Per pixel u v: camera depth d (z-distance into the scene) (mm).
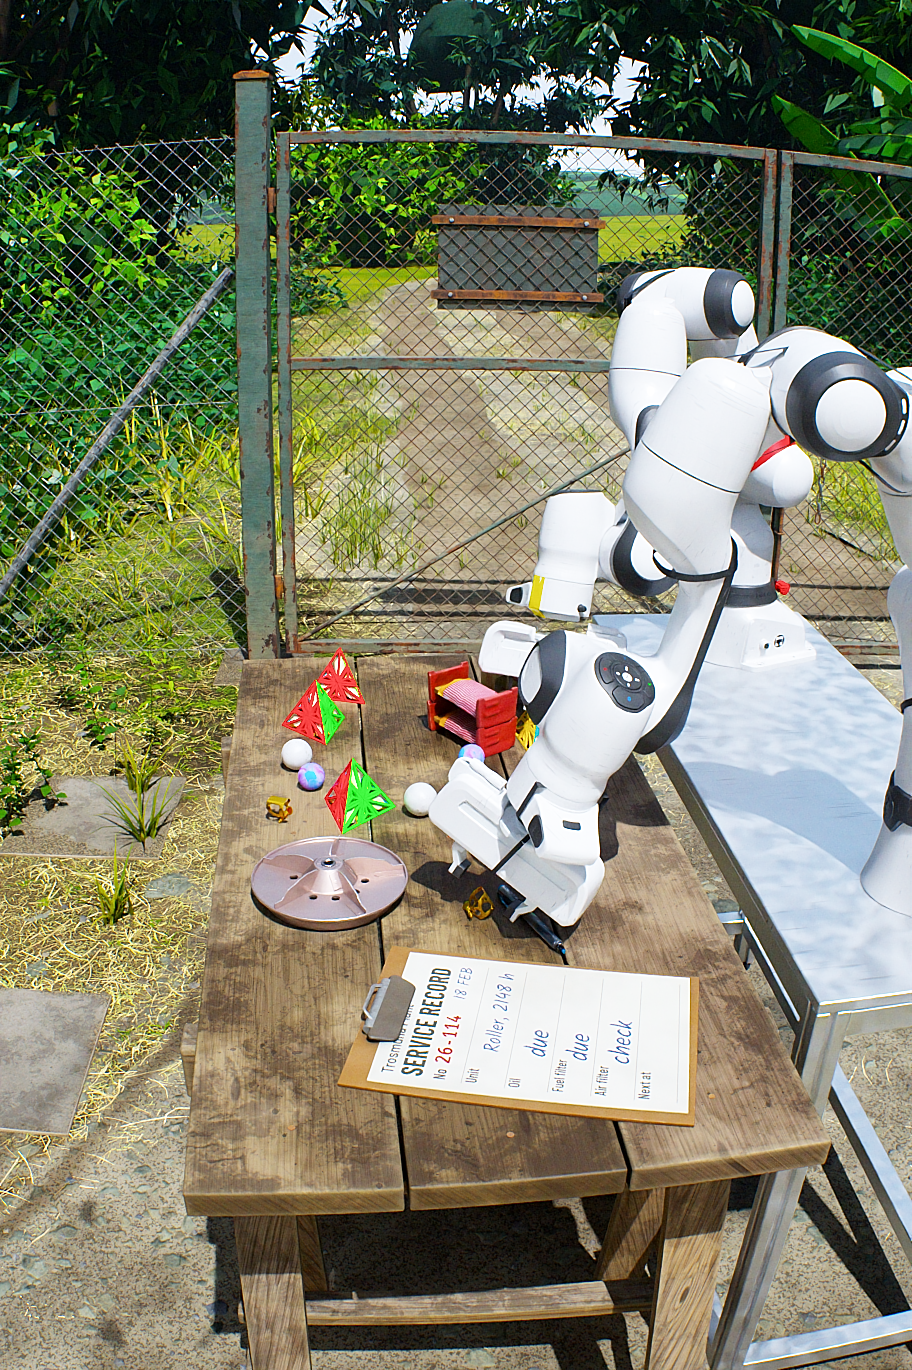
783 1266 1757
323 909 1302
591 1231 1854
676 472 1094
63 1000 2378
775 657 2002
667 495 1104
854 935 1265
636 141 3383
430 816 1290
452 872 1311
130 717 3704
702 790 1582
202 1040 1117
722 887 2856
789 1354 1444
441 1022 1148
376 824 1518
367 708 1843
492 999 1184
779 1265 1760
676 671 1227
